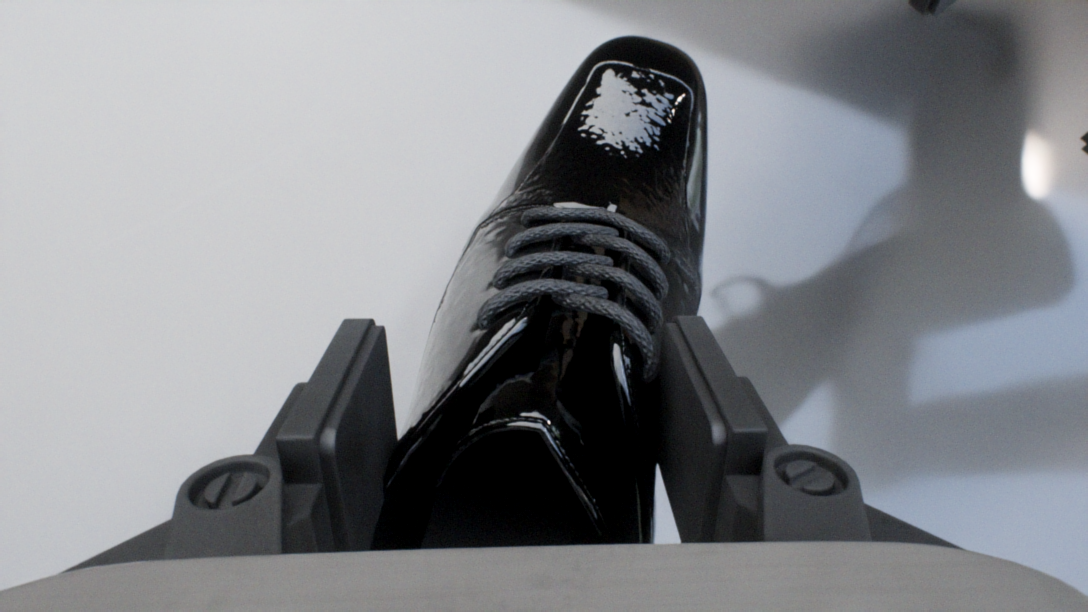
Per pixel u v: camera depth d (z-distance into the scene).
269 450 0.097
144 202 0.349
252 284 0.333
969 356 0.337
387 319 0.330
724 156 0.379
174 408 0.307
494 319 0.122
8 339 0.316
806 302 0.345
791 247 0.358
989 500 0.309
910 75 0.411
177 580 0.051
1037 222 0.372
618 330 0.116
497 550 0.054
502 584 0.050
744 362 0.330
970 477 0.313
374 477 0.113
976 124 0.398
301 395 0.096
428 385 0.133
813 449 0.090
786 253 0.356
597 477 0.108
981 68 0.416
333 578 0.051
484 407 0.111
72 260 0.334
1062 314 0.350
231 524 0.076
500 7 0.416
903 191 0.376
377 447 0.116
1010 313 0.348
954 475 0.313
